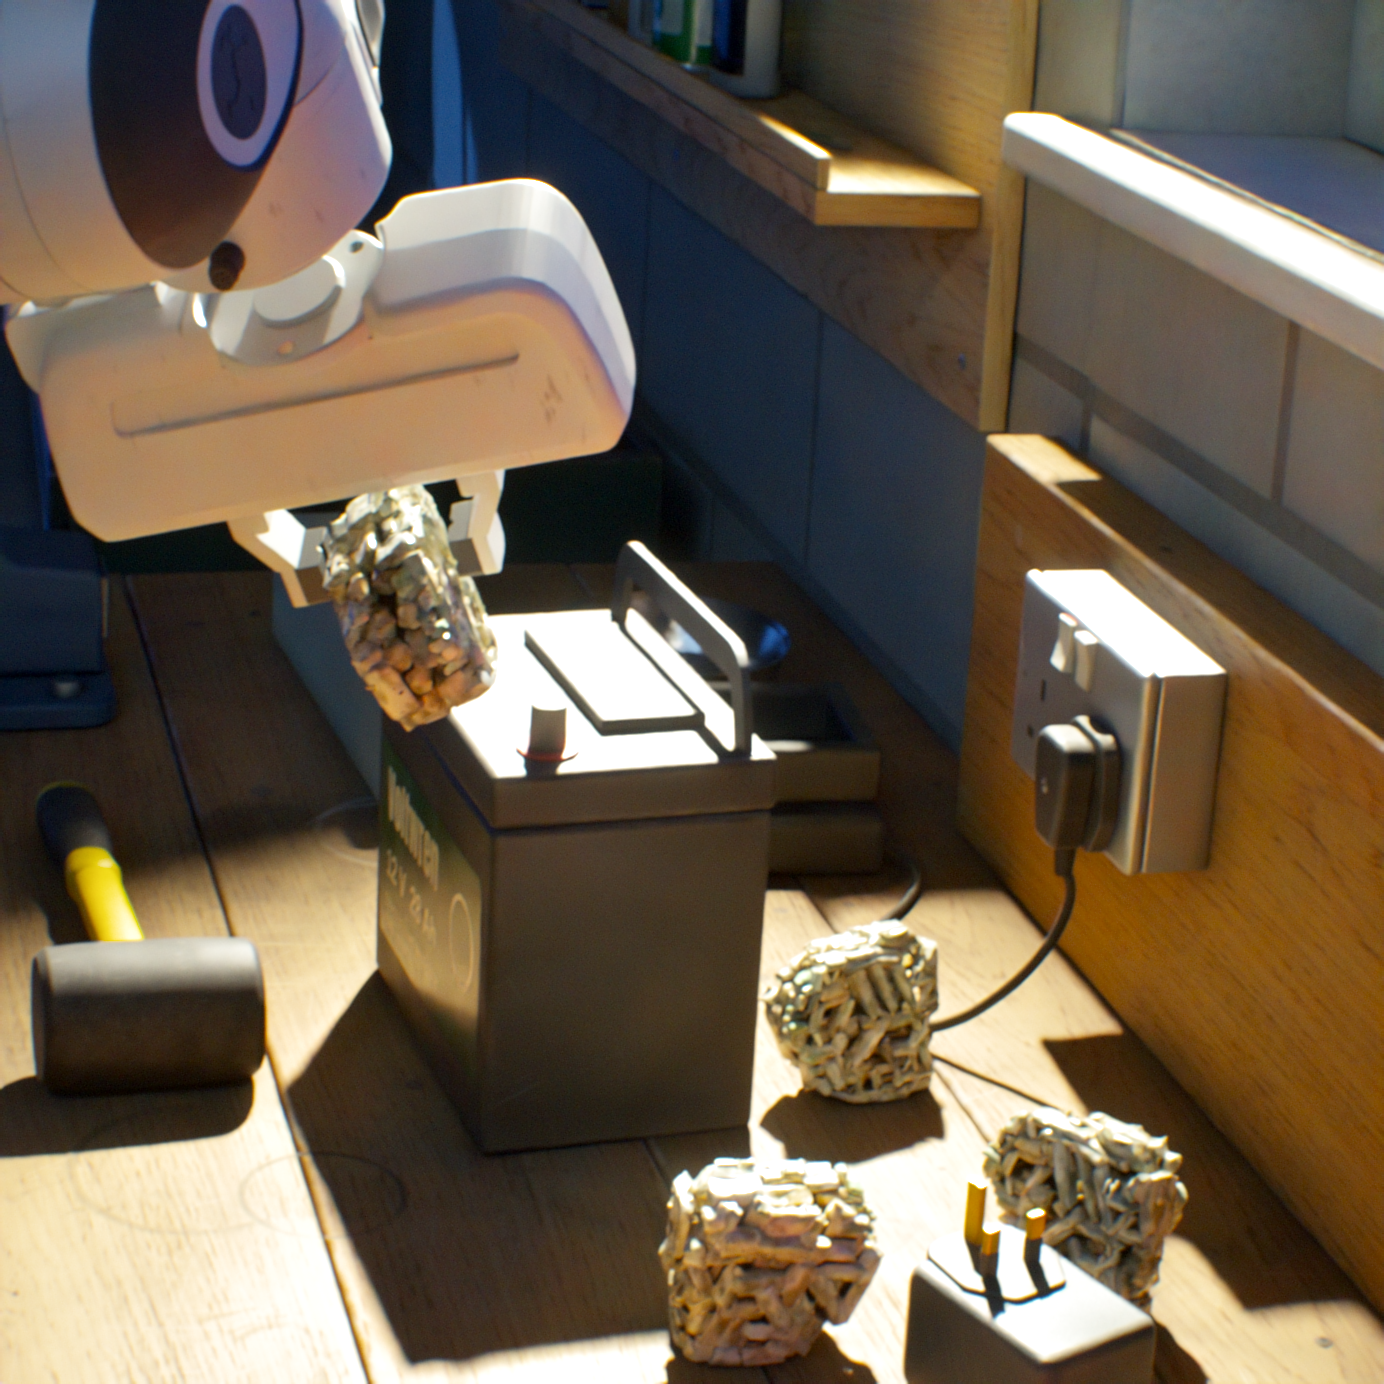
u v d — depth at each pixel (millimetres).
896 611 1905
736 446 2228
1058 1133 1209
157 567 2153
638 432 2286
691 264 2330
